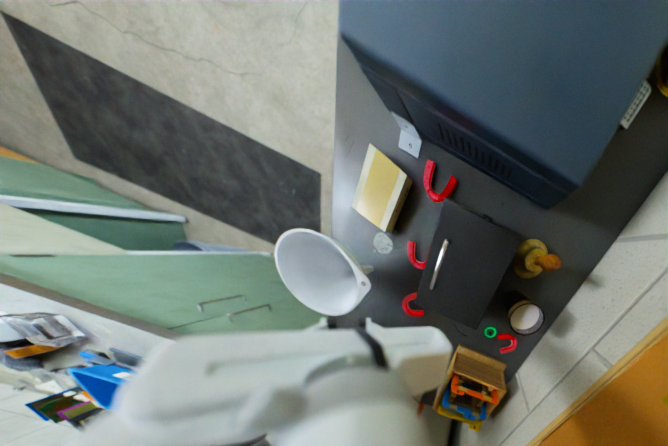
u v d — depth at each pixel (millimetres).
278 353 124
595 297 353
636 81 177
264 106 892
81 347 556
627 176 314
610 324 295
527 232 365
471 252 295
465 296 332
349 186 347
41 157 1054
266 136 946
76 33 816
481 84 184
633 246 315
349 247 400
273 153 976
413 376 159
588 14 160
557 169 212
